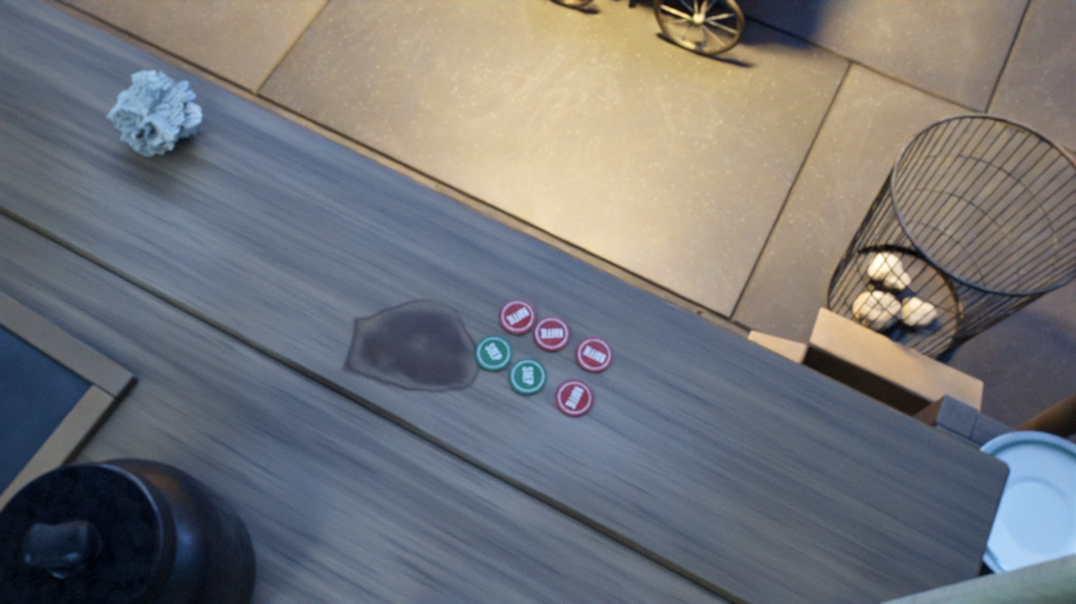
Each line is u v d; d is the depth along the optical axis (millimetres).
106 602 468
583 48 1938
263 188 737
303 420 662
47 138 751
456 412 667
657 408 672
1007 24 1989
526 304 700
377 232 724
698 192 1806
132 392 668
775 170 1830
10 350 669
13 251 710
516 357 685
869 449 663
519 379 676
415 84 1892
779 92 1905
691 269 1739
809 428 668
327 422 662
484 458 654
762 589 623
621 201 1794
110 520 485
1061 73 1941
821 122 1878
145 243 715
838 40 1962
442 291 705
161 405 664
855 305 1696
